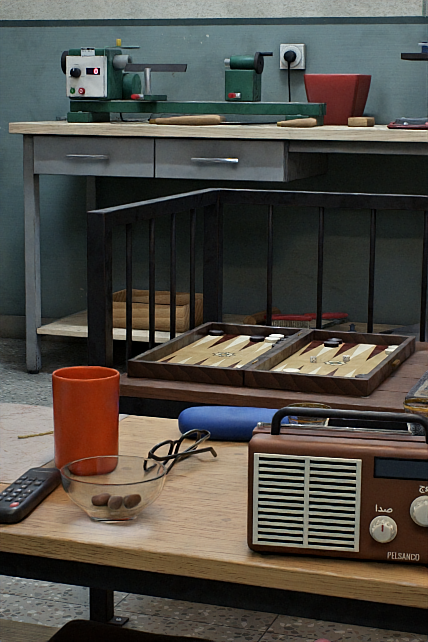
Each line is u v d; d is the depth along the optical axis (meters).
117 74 4.460
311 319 4.421
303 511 1.354
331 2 4.561
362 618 1.359
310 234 4.718
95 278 2.300
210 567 1.373
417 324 4.438
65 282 5.067
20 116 5.018
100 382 1.632
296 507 1.358
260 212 4.766
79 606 2.488
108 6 4.831
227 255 4.834
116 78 4.454
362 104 4.443
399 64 4.518
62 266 5.061
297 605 1.380
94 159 4.296
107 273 2.303
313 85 4.368
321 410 1.361
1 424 1.904
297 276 4.759
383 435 1.376
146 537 1.431
